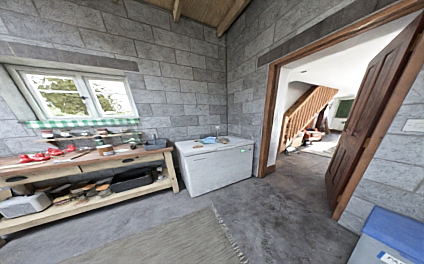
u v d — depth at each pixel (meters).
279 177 1.831
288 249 0.850
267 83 1.347
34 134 1.164
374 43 1.177
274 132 1.718
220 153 1.378
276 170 2.066
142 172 1.595
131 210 1.261
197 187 1.377
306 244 0.879
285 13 1.020
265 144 1.601
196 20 1.491
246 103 1.675
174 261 0.796
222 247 0.873
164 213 1.208
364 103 1.044
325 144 3.653
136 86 1.420
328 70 1.880
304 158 2.588
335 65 1.692
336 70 1.892
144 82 1.446
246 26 1.387
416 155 0.641
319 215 1.125
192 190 1.356
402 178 0.695
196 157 1.238
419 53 0.586
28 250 0.899
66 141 1.286
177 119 1.774
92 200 1.168
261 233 0.971
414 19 0.663
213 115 2.042
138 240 0.943
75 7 1.045
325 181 1.658
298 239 0.916
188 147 1.343
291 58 1.101
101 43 1.182
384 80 0.824
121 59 1.283
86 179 1.414
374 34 0.847
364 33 0.833
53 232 1.039
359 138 0.950
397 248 0.505
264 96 1.394
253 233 0.974
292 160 2.492
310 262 0.772
